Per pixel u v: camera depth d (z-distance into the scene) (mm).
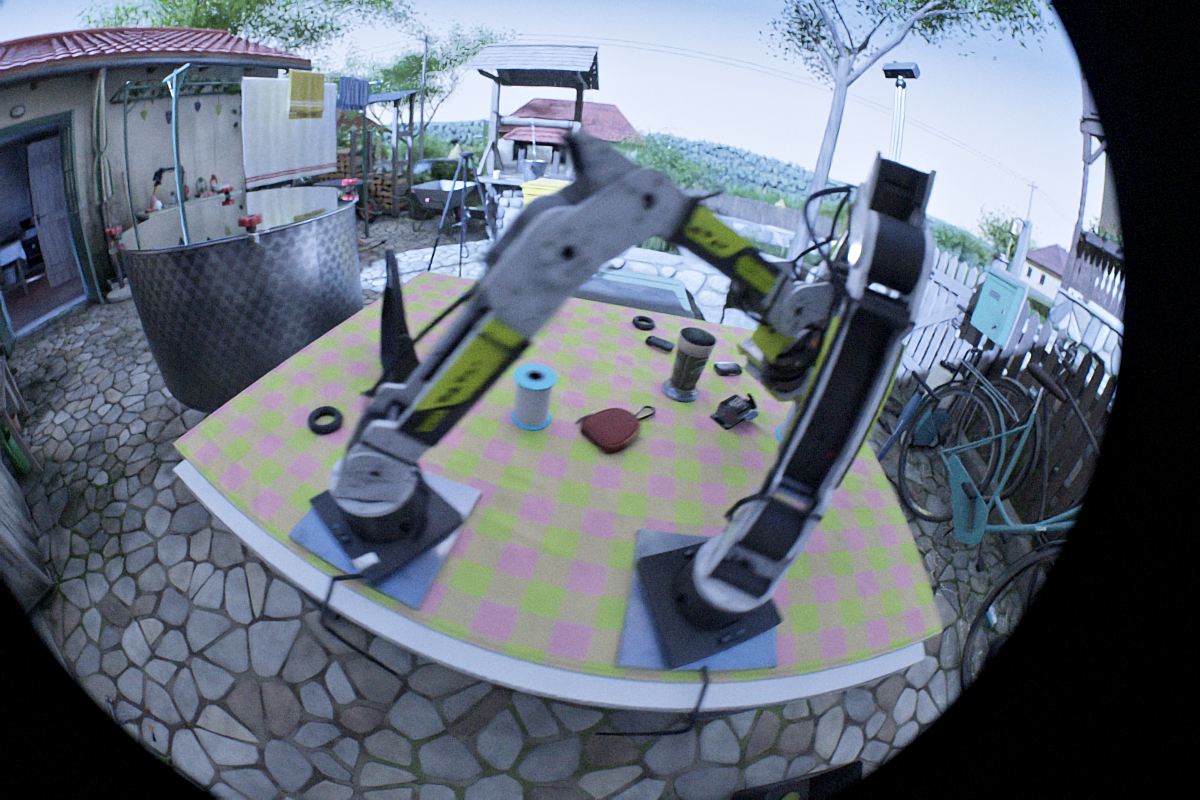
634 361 756
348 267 1238
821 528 335
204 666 365
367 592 280
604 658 230
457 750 388
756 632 212
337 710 428
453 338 311
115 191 2307
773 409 598
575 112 4006
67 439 784
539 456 505
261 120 2664
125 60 1675
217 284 789
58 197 1999
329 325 1146
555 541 372
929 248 157
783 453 214
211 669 370
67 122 1303
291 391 568
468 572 325
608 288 1780
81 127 1622
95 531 524
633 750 379
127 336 1764
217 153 3677
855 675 119
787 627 218
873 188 206
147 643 306
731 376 707
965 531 473
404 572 306
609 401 632
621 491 446
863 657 134
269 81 2587
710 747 330
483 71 3664
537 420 553
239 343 876
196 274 745
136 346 1689
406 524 337
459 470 469
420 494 397
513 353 252
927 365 1530
